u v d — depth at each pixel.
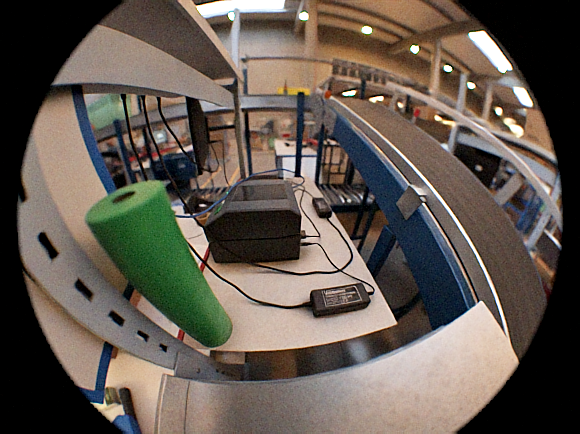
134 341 0.107
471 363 0.065
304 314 0.306
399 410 0.070
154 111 1.071
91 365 0.055
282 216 0.349
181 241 0.144
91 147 0.100
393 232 0.425
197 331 0.183
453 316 0.207
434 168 0.474
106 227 0.076
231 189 0.444
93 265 0.084
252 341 0.254
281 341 0.257
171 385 0.126
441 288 0.251
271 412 0.107
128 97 1.231
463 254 0.219
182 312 0.152
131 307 0.120
